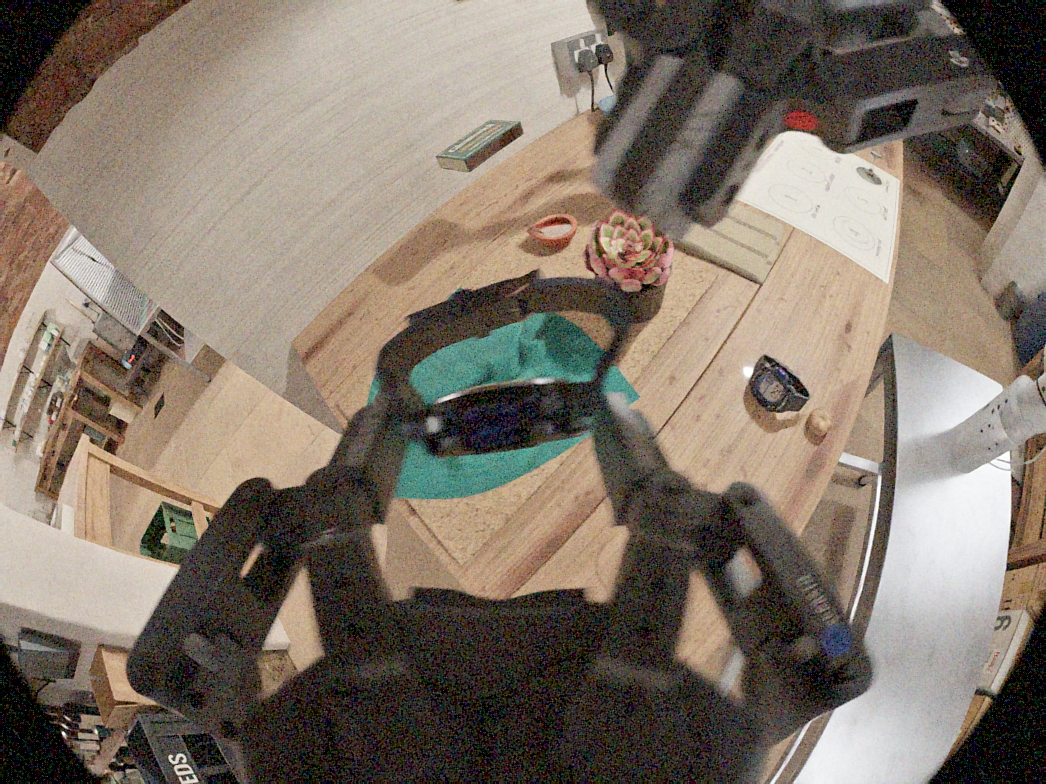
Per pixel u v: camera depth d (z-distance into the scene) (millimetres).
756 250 426
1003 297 736
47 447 1547
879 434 933
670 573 54
